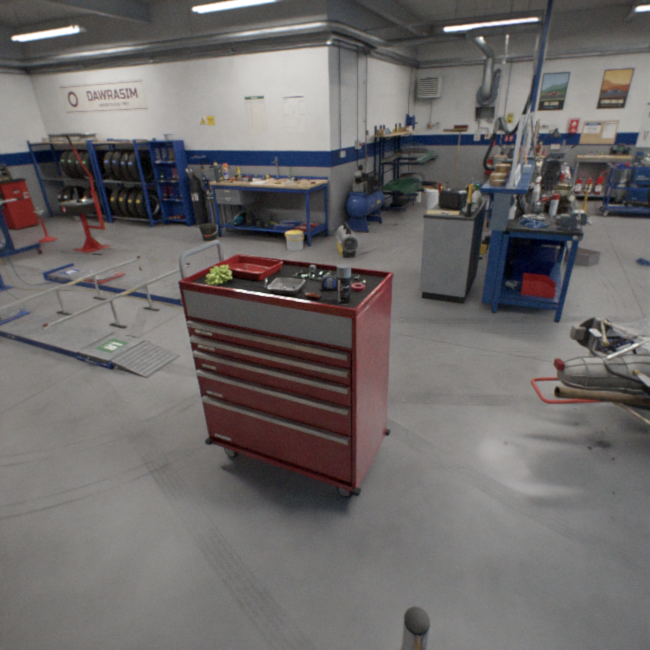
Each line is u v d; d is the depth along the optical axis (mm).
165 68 7140
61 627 1718
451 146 10129
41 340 3845
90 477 2439
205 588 1844
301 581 1859
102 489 2357
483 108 9531
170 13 6699
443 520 2115
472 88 9462
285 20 6016
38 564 1967
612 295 4563
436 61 9457
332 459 2087
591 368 2460
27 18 7475
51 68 8183
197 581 1872
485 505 2188
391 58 8230
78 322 4340
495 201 3808
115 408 3020
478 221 4440
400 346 3702
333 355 1779
